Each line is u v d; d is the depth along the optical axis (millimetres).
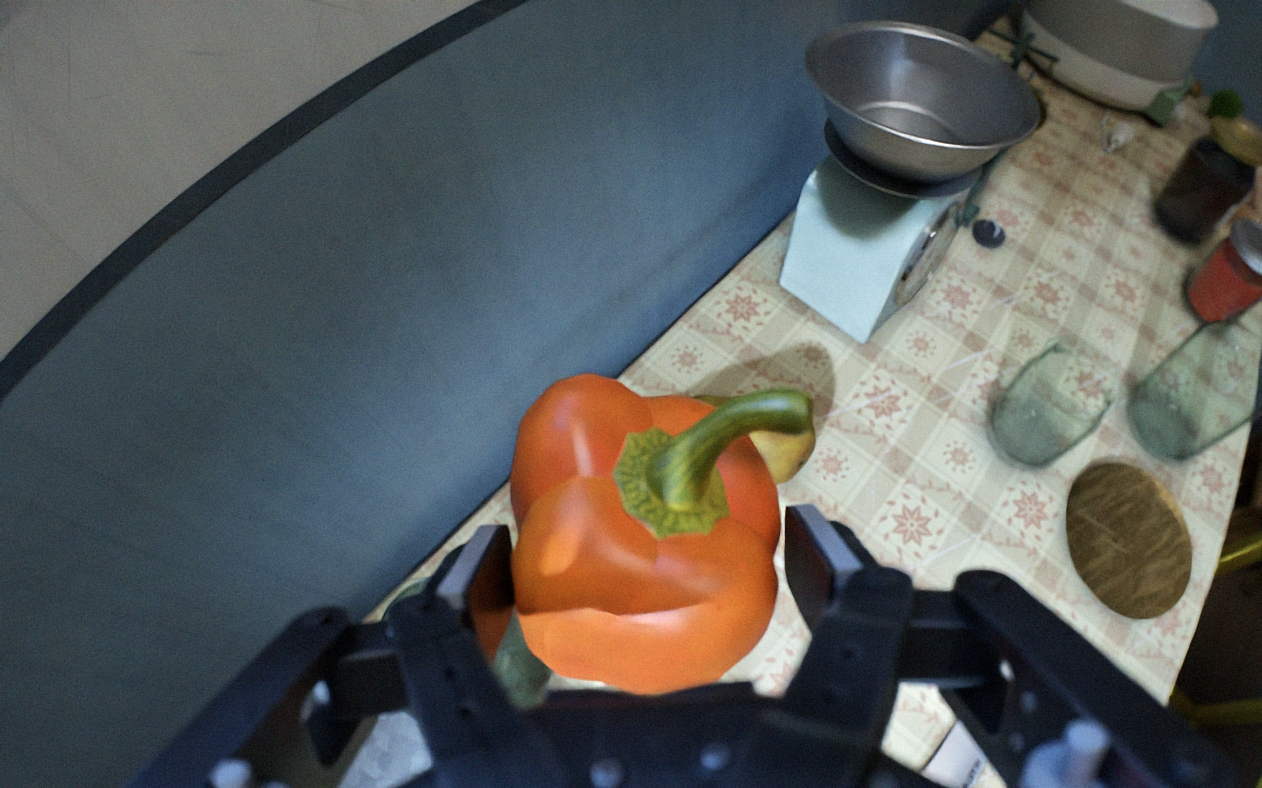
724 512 129
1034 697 64
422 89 271
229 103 204
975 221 643
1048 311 565
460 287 381
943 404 528
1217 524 415
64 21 136
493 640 120
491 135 323
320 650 86
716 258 649
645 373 587
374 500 443
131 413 244
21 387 191
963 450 501
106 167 178
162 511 288
